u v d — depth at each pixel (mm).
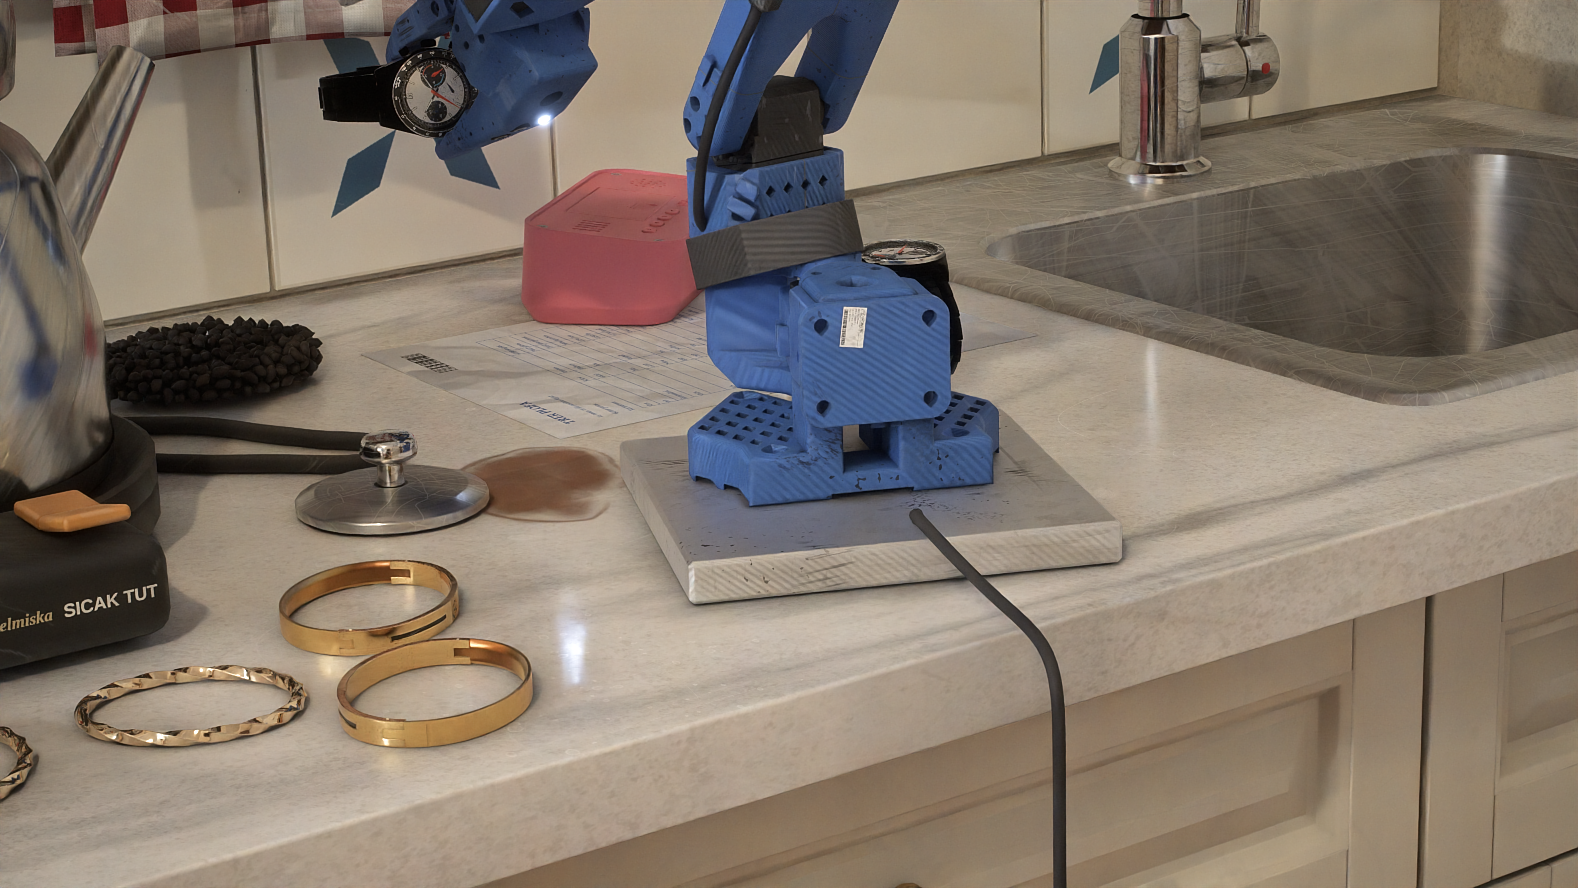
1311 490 1067
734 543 981
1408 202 1631
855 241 1053
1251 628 999
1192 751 1066
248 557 1032
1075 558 991
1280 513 1043
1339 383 1189
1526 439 1119
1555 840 1184
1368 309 1626
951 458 1027
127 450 1067
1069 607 958
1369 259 1620
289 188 1382
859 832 975
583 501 1081
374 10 1294
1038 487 1029
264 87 1364
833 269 1037
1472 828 1152
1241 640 997
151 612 940
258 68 1360
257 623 967
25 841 807
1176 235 1538
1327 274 1604
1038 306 1335
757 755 889
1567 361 1208
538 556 1023
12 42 995
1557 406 1159
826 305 993
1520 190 1627
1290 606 1007
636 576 1000
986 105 1606
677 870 934
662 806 873
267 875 802
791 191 1065
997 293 1359
